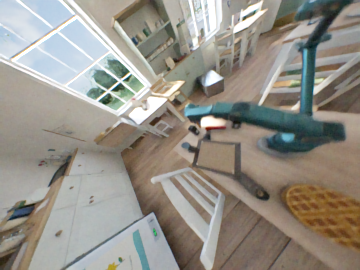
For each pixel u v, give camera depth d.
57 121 1.273
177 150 0.620
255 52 2.061
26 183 1.050
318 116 0.375
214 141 0.292
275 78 0.749
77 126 1.455
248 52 2.203
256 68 1.726
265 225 0.668
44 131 1.249
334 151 0.303
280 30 2.091
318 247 0.227
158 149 1.694
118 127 1.607
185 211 0.327
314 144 0.232
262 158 0.381
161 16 1.296
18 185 1.001
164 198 1.122
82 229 0.731
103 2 0.982
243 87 1.596
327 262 0.213
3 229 0.685
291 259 0.555
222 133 0.535
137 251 0.670
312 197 0.255
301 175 0.306
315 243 0.232
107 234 0.777
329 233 0.216
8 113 1.008
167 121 2.108
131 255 0.636
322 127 0.192
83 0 0.908
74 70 1.181
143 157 1.763
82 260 0.519
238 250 0.660
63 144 1.476
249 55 2.105
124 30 1.181
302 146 0.247
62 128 1.336
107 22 1.070
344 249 0.213
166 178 0.477
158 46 1.419
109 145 1.699
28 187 1.028
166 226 0.948
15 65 0.926
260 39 2.297
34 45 0.933
